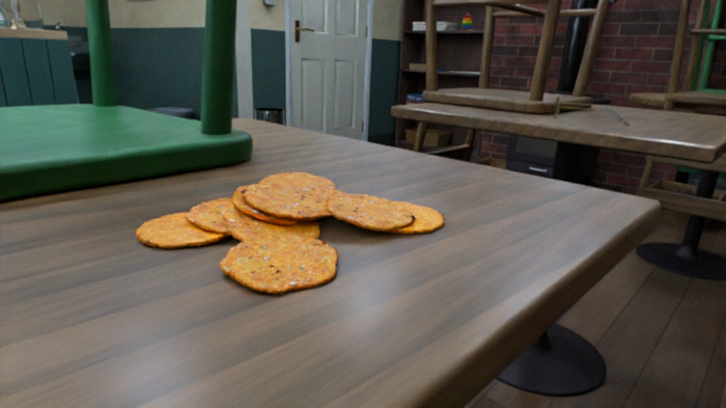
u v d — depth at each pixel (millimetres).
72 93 2386
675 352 1515
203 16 3295
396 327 222
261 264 270
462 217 381
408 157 600
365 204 368
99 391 173
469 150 1683
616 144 887
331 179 479
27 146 427
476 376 209
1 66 2149
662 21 2923
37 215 345
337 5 3720
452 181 492
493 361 220
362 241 323
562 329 1592
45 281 251
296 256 283
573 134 934
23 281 250
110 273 263
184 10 3438
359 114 4201
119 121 588
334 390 179
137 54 4069
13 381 176
